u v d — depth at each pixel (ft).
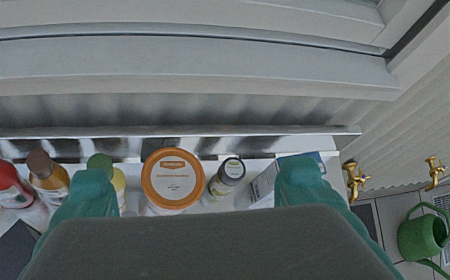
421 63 1.631
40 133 1.678
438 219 5.178
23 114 1.735
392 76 1.718
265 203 2.202
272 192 1.991
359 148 3.091
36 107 1.781
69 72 1.249
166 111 2.090
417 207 5.416
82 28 1.353
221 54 1.461
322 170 1.885
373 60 1.723
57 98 1.653
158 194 1.713
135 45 1.373
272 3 1.331
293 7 1.357
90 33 1.359
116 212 0.436
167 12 1.297
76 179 0.404
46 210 1.827
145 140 1.869
